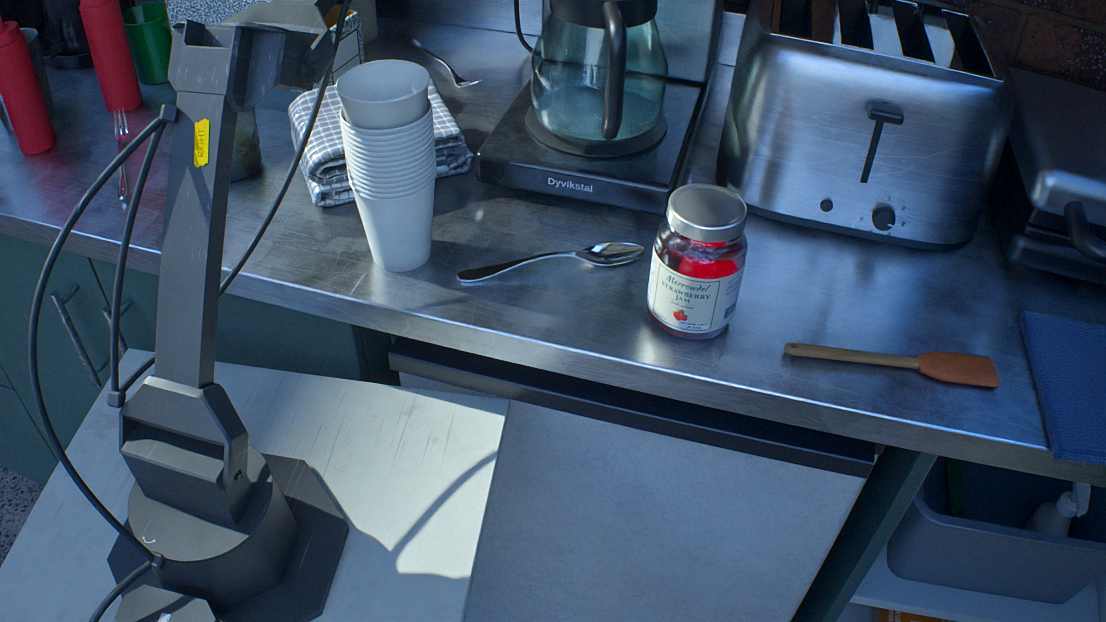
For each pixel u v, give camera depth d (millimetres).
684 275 660
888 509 808
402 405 791
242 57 527
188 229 540
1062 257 750
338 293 747
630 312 735
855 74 716
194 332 548
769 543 875
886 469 860
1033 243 755
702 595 984
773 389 668
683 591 990
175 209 540
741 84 784
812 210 812
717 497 847
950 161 735
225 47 542
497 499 969
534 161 831
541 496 937
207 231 537
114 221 827
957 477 1049
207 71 523
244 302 860
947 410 650
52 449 1336
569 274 773
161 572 578
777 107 760
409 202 712
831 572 1007
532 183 842
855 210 797
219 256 555
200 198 535
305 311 774
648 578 991
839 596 933
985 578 910
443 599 637
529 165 831
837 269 787
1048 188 710
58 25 1089
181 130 532
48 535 653
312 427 767
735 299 694
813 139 764
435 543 677
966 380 665
